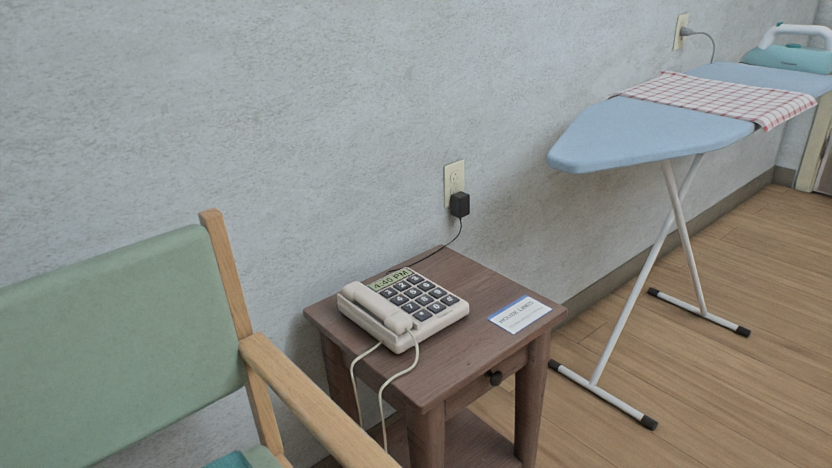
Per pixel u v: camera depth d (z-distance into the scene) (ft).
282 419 4.559
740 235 8.826
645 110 5.007
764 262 8.133
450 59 4.432
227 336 3.117
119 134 3.079
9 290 2.461
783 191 10.117
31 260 3.007
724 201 9.237
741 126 4.546
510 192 5.499
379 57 3.999
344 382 4.396
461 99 4.654
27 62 2.713
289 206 3.930
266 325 4.144
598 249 7.046
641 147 4.230
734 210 9.558
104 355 2.728
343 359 4.246
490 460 4.755
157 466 3.944
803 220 9.165
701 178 8.371
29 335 2.507
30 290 2.483
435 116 4.531
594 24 5.468
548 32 5.074
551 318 3.980
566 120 5.698
